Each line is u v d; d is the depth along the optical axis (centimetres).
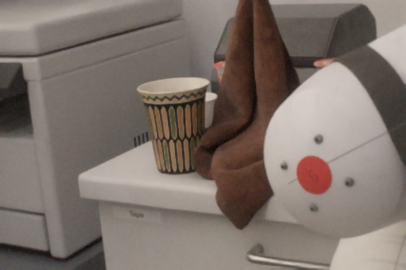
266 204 89.5
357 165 44.2
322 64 103.9
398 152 43.7
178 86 103.3
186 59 144.7
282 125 47.1
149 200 97.9
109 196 101.0
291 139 46.2
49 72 112.8
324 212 46.1
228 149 95.1
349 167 44.3
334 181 44.8
